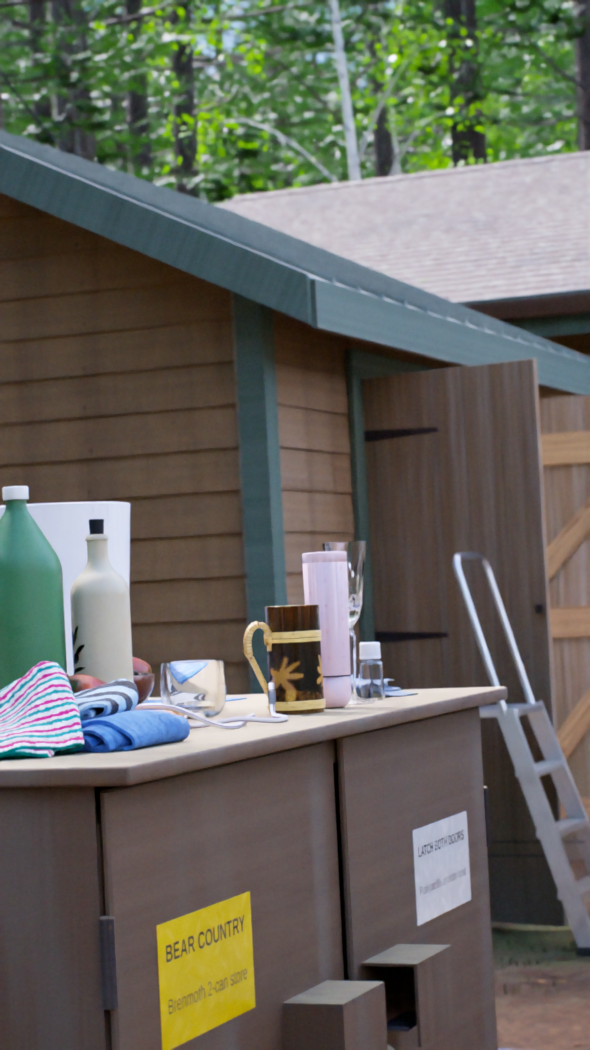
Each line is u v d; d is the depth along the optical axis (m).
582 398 9.026
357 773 2.784
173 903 2.265
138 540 7.173
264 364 6.987
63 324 7.279
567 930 7.308
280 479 7.055
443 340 7.801
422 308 7.710
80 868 2.145
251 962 2.439
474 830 3.219
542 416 9.062
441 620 7.602
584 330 11.086
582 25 23.789
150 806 2.228
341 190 15.643
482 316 9.788
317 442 7.418
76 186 6.954
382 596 7.750
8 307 7.366
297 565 7.185
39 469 7.315
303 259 7.636
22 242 7.342
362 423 7.771
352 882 2.745
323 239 13.888
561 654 9.026
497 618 7.467
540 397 11.614
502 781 7.459
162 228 6.836
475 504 7.517
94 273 7.237
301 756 2.613
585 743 8.994
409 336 7.454
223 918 2.376
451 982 2.849
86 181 7.127
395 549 7.716
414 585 7.669
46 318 7.306
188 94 30.452
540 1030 5.753
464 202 14.245
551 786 7.345
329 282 6.825
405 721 2.855
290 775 2.577
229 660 7.032
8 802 2.177
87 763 2.160
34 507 3.095
